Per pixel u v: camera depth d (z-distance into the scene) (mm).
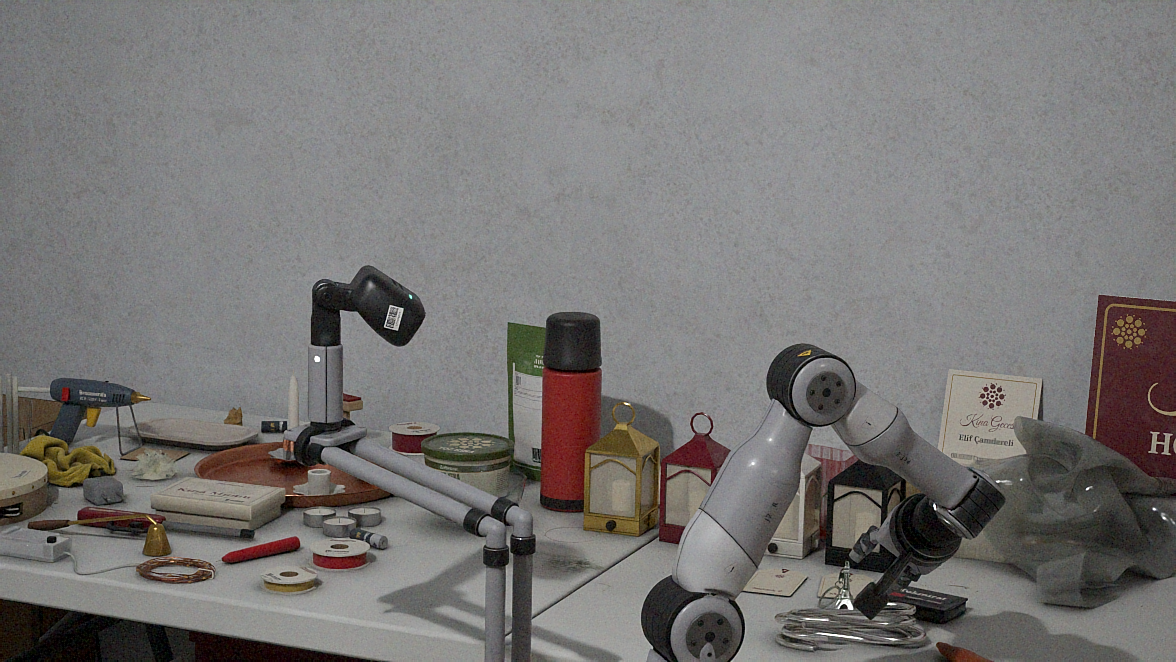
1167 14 2850
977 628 2531
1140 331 2903
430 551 2764
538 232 3216
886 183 3018
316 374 2332
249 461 3137
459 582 2651
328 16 3286
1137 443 2903
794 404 2139
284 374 3407
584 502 2854
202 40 3369
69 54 3459
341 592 2608
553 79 3171
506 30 3186
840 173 3039
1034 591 2661
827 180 3047
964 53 2952
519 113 3198
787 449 2148
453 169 3250
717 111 3090
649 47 3111
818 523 2813
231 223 3400
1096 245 2928
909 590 2600
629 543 2811
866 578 2688
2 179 3540
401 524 2870
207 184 3405
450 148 3247
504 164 3219
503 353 3267
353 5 3268
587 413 2915
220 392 3454
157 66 3405
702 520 2151
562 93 3170
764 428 2157
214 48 3364
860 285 3053
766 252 3095
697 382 3163
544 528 2865
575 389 2904
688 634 2132
